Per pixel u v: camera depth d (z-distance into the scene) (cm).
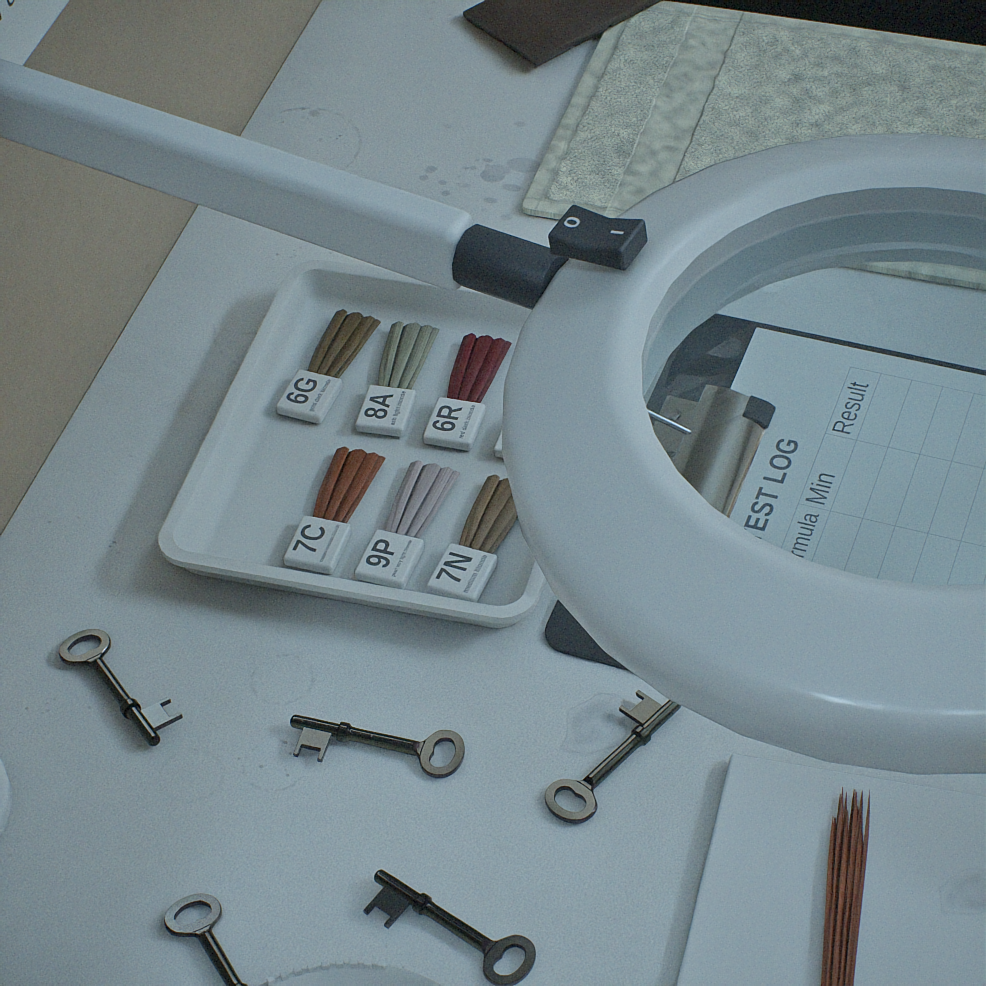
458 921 95.3
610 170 127.0
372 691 104.4
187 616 107.9
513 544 109.4
